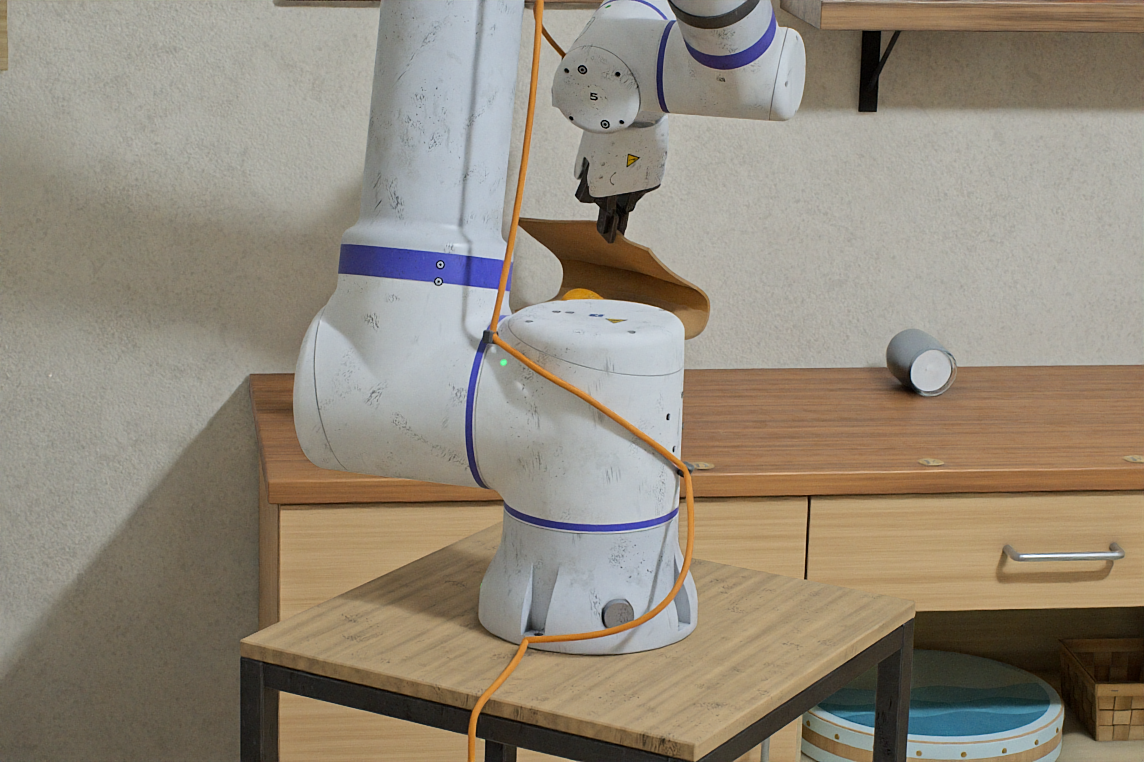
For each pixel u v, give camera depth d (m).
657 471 2.535
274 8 3.523
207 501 3.660
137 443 3.628
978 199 3.717
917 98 3.672
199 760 3.741
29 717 3.693
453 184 2.568
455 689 2.439
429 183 2.564
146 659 3.698
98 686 3.697
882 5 3.406
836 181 3.683
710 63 2.982
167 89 3.527
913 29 3.419
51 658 3.678
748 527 3.262
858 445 3.361
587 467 2.509
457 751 3.274
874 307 3.731
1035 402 3.584
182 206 3.564
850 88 3.656
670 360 2.522
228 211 3.574
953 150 3.696
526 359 2.506
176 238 3.573
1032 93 3.694
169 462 3.640
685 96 3.058
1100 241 3.756
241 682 2.554
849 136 3.671
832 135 3.667
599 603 2.525
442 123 2.564
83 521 3.641
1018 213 3.730
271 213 3.583
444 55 2.563
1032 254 3.746
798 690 2.493
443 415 2.539
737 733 2.398
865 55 3.640
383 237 2.561
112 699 3.704
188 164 3.553
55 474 3.621
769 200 3.675
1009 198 3.723
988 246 3.734
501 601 2.561
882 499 3.278
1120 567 3.343
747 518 3.259
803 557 3.280
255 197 3.575
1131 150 3.732
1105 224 3.751
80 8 3.488
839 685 2.575
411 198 2.566
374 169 2.591
